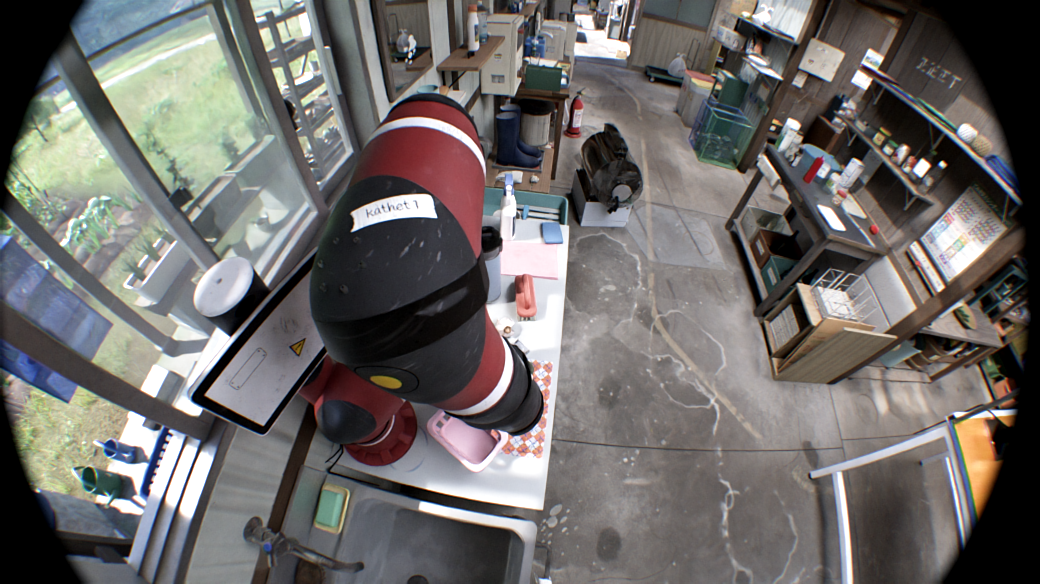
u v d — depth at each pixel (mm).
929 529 974
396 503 681
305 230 626
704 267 2218
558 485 1404
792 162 1650
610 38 6496
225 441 411
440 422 809
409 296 154
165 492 333
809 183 1581
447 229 177
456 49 1197
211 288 291
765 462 1413
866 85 2152
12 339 125
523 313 960
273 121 478
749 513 1266
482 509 1333
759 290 1952
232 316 296
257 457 485
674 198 2683
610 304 2008
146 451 1264
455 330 177
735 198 2768
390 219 162
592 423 1582
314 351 454
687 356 1803
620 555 1205
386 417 505
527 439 787
